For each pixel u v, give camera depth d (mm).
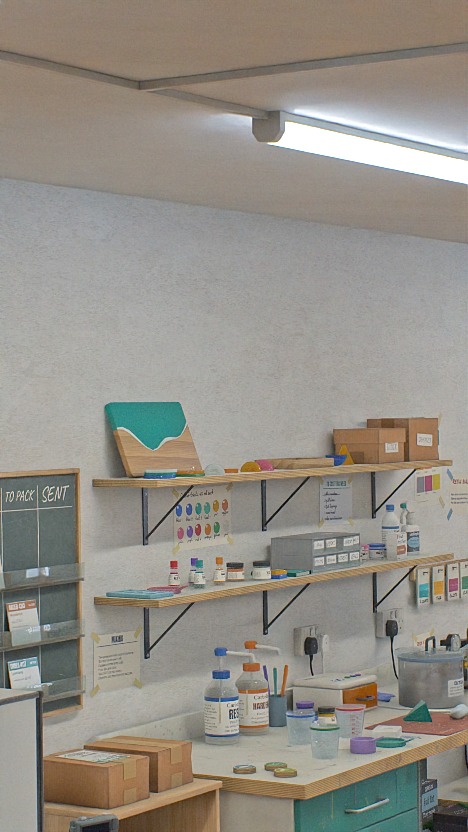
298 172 4857
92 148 4355
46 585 4961
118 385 5297
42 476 4991
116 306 5292
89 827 4160
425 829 6341
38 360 5005
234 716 5416
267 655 5934
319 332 6213
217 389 5711
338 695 5826
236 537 5792
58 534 5045
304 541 5838
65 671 5066
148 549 5411
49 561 5013
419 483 6784
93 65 3295
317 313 6204
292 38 3075
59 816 4576
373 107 3805
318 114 3887
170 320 5509
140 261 5388
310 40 3094
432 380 6878
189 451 5463
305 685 5893
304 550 5838
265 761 5150
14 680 4874
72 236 5130
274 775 4943
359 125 4049
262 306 5925
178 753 4821
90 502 5187
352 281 6397
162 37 3053
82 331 5163
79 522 5106
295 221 6093
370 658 6481
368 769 5096
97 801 4576
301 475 5699
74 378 5132
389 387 6608
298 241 6107
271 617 5955
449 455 6987
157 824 4977
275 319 5988
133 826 5017
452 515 7003
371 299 6505
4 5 2795
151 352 5430
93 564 5196
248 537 5848
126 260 5333
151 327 5430
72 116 3871
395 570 6634
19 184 4946
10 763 4292
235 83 3499
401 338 6684
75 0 2767
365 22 2954
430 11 2878
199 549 5625
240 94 3623
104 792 4564
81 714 5148
